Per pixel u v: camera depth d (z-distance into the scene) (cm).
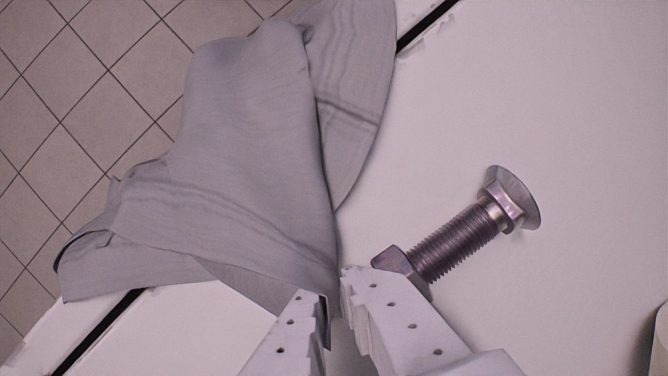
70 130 90.9
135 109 93.4
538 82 13.4
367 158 12.6
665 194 15.5
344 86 11.7
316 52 11.8
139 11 89.8
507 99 13.2
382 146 12.7
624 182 14.8
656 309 16.5
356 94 11.7
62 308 11.9
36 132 89.2
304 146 11.3
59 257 16.6
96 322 12.2
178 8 91.5
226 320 12.6
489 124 13.2
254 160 11.3
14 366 11.8
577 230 14.6
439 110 12.8
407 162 12.9
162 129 95.3
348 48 11.7
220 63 14.6
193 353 12.6
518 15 12.9
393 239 13.2
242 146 11.3
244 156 11.3
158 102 94.2
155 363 12.4
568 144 13.9
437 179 13.2
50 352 12.0
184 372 12.6
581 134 14.0
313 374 7.8
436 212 13.3
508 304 14.4
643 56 14.2
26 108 87.7
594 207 14.6
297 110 11.3
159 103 94.2
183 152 11.7
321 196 11.4
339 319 13.3
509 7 12.8
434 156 13.0
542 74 13.3
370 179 12.8
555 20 13.2
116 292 12.2
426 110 12.8
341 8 12.1
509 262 14.1
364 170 12.7
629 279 15.7
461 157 13.2
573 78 13.6
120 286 11.3
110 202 24.4
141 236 11.3
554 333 15.1
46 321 11.8
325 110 11.8
